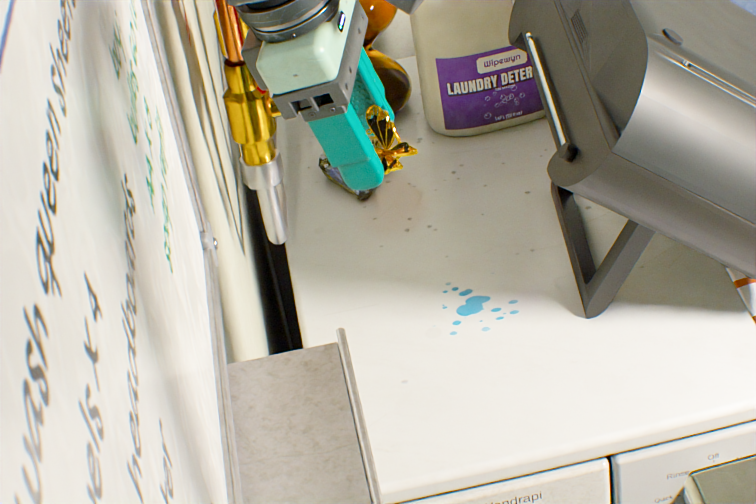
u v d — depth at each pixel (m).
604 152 1.019
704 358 1.132
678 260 1.242
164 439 0.396
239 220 1.244
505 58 1.411
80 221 0.330
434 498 1.085
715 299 1.190
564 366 1.150
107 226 0.374
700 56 1.063
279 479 0.563
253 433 0.588
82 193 0.342
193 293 0.581
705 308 1.183
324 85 0.921
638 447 1.087
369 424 1.128
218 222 0.956
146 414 0.372
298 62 0.908
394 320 1.231
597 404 1.108
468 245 1.305
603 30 1.101
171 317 0.481
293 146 1.492
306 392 0.604
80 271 0.316
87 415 0.287
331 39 0.918
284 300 1.944
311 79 0.917
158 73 0.625
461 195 1.373
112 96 0.441
